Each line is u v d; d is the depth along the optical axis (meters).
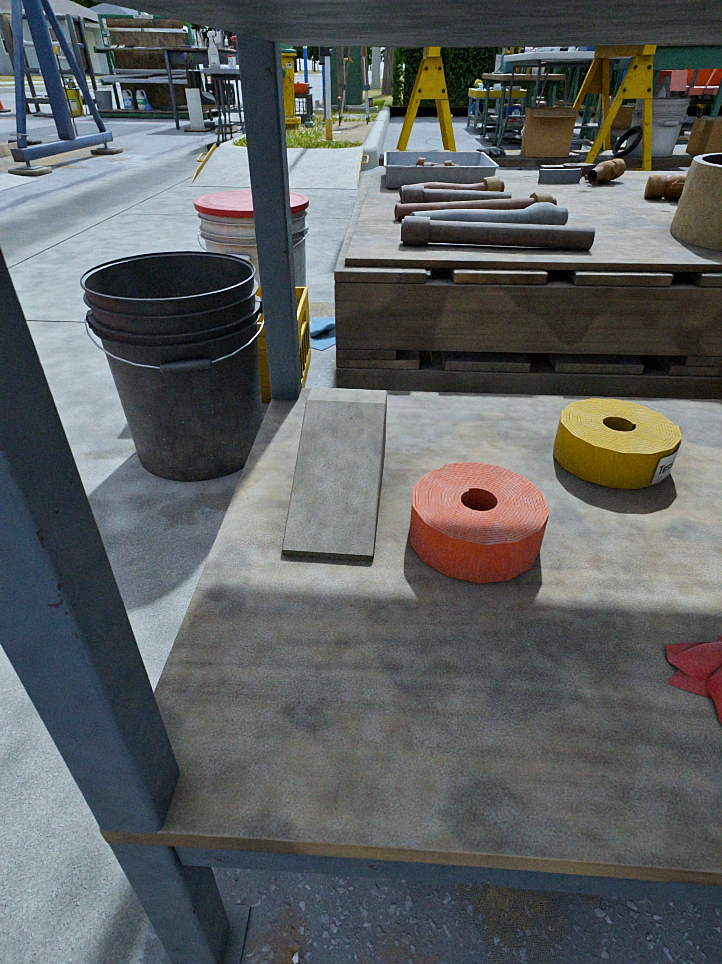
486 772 0.387
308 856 0.375
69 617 0.244
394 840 0.353
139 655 0.313
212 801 0.371
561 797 0.374
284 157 0.664
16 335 0.201
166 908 0.428
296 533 0.562
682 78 7.622
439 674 0.449
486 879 0.379
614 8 0.225
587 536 0.584
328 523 0.566
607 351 0.914
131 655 0.303
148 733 0.330
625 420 0.685
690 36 0.435
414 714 0.421
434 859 0.356
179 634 0.480
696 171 0.929
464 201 1.088
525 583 0.530
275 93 0.617
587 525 0.598
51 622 0.246
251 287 1.034
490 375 0.948
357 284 0.873
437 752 0.398
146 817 0.346
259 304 1.082
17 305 0.201
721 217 0.895
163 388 1.014
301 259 1.647
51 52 4.557
